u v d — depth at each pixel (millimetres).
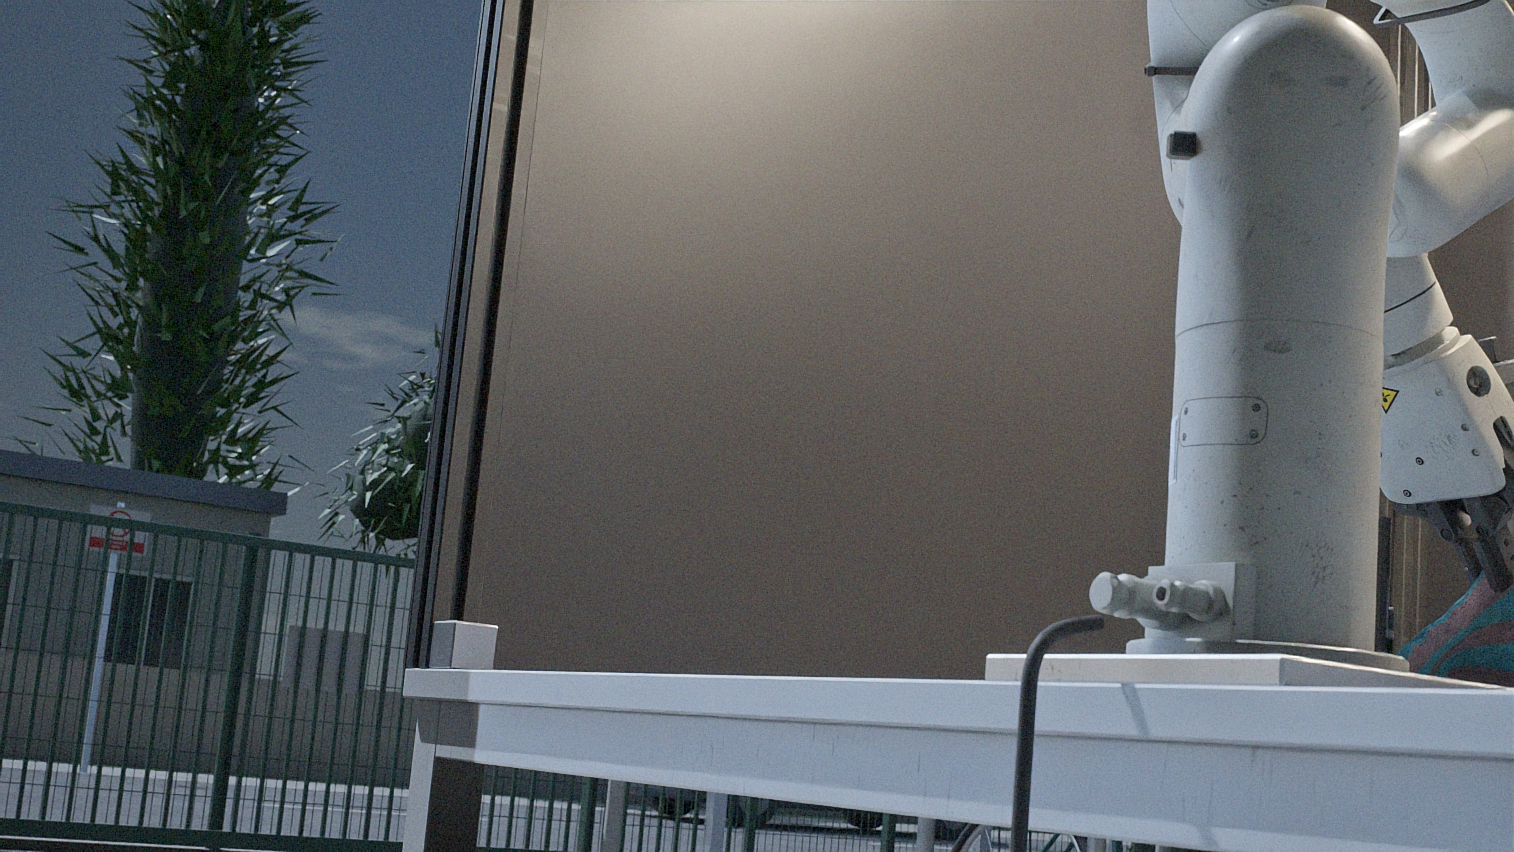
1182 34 983
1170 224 1937
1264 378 831
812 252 1684
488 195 1469
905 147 1754
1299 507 818
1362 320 841
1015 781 764
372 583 9307
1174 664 777
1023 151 1835
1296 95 843
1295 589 812
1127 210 1905
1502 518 1223
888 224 1734
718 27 1652
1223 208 856
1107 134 1900
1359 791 685
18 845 8360
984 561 1757
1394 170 861
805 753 986
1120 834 784
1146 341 1901
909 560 1709
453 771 1393
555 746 1226
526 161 1490
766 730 1021
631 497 1558
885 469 1705
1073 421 1836
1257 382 832
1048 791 825
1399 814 669
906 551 1709
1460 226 1127
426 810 1382
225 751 8937
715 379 1615
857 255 1711
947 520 1738
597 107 1577
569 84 1564
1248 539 820
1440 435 1209
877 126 1739
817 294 1682
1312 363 829
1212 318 852
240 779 8856
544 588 1506
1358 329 839
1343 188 842
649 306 1586
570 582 1520
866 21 1744
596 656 1526
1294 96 843
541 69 1551
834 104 1714
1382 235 858
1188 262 874
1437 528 1259
